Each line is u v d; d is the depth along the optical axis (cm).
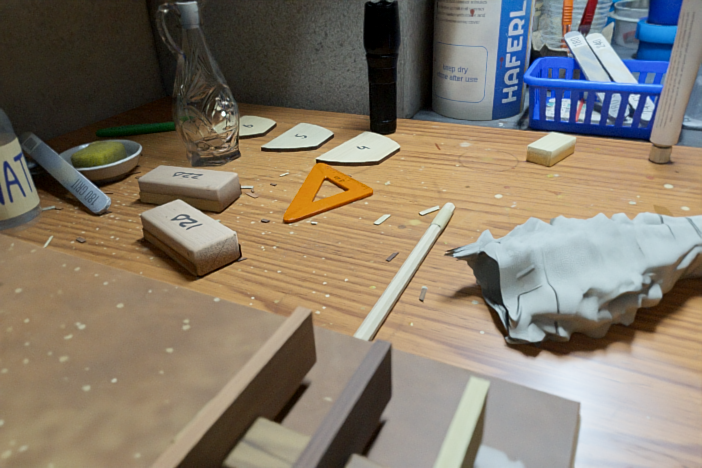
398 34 56.8
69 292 21.9
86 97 71.1
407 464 14.1
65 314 20.6
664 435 24.3
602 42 66.4
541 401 15.7
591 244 30.5
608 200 44.9
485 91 65.1
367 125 65.3
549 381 27.5
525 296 30.9
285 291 35.6
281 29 68.7
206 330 19.3
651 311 32.0
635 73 83.5
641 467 22.9
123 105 76.6
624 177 48.7
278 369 14.6
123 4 73.6
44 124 66.5
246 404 13.4
